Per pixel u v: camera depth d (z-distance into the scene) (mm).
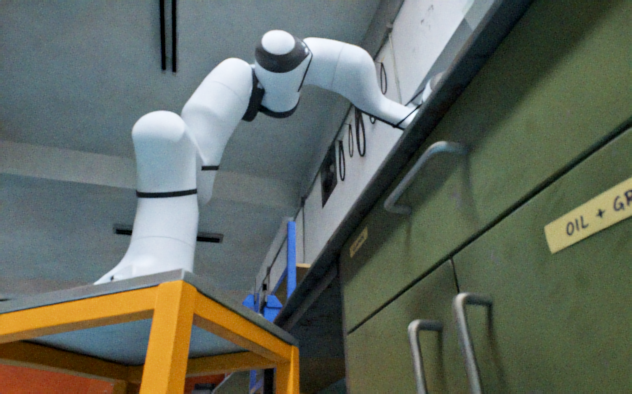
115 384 890
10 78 3255
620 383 305
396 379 601
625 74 327
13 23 2883
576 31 374
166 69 3133
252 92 988
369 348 698
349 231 838
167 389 459
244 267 6328
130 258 746
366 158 2662
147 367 476
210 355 854
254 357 817
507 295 411
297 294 1138
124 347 776
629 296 304
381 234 700
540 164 391
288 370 782
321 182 3598
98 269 6217
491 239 441
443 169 543
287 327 1316
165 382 461
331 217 3228
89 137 3806
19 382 8522
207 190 942
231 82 950
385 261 675
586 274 335
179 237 774
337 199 3136
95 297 552
